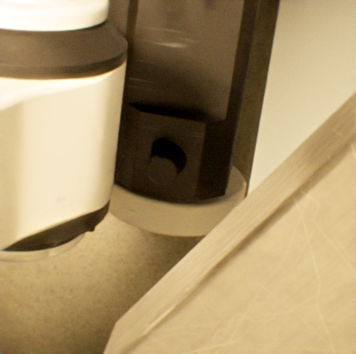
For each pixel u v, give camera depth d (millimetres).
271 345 246
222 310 243
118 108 550
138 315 273
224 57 939
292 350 245
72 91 495
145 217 1031
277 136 449
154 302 268
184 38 937
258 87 1145
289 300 238
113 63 519
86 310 1343
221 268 238
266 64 1130
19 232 503
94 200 553
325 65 474
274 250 232
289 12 767
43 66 482
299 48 586
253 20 930
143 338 252
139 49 950
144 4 928
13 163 474
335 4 591
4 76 480
